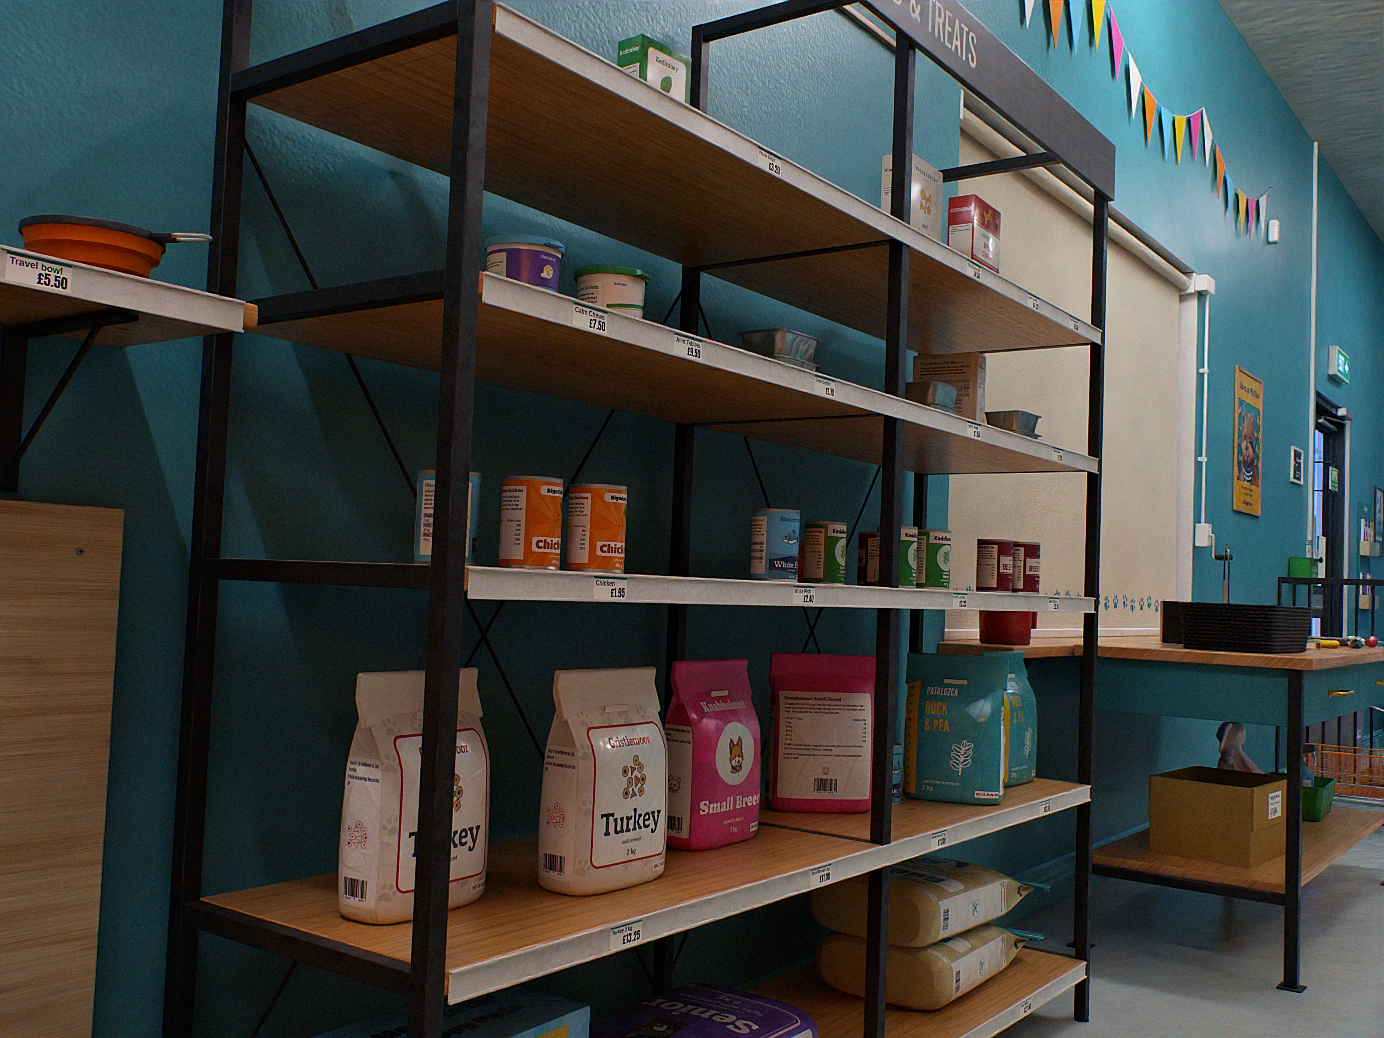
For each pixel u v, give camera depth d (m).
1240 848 3.284
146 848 1.519
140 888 1.513
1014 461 2.694
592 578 1.453
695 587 1.611
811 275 2.328
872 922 2.015
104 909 1.477
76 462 1.450
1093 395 2.820
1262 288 5.972
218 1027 1.596
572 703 1.629
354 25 1.761
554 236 2.086
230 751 1.609
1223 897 3.986
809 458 2.726
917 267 2.242
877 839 2.019
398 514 1.825
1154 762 4.662
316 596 1.713
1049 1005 2.852
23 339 1.392
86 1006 1.422
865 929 2.412
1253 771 3.767
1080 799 2.719
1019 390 3.790
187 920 1.491
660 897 1.615
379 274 1.797
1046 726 3.815
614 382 1.851
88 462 1.461
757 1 2.562
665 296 2.323
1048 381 3.975
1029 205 3.860
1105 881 4.148
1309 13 5.408
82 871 1.418
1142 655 3.280
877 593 1.995
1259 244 5.923
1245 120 5.710
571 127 1.620
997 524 3.652
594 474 2.167
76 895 1.413
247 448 1.627
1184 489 5.079
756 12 2.259
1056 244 4.039
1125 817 4.401
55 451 1.431
